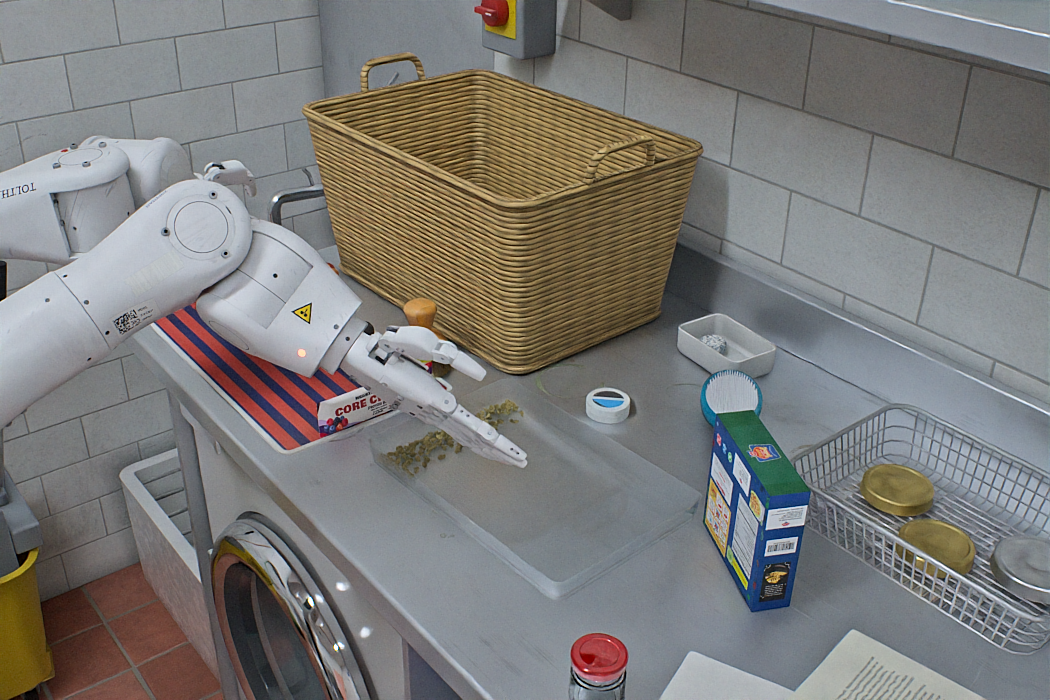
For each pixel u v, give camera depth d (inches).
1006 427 45.23
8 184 38.35
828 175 49.55
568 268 49.74
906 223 47.01
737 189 54.24
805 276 52.46
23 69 70.43
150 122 77.42
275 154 84.88
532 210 46.19
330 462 45.07
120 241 33.24
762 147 52.13
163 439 88.81
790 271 53.12
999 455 45.91
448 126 63.59
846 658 35.78
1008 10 32.65
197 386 50.10
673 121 56.31
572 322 51.97
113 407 84.70
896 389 49.23
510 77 62.22
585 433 47.29
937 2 33.36
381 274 57.38
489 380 51.03
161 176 41.12
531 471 44.77
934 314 47.28
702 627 37.02
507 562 39.80
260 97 82.10
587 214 48.75
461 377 51.23
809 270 52.15
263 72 81.43
